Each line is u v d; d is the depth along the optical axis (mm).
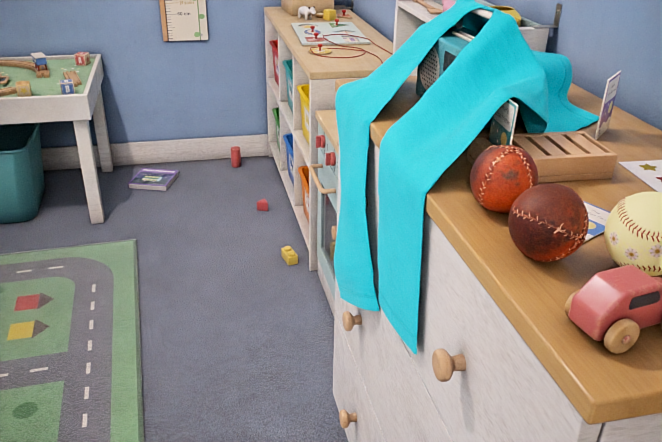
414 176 755
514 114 721
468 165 796
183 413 1493
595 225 661
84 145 2133
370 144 953
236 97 2699
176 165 2726
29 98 2012
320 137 1716
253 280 1978
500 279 574
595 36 1072
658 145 865
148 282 1959
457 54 886
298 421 1477
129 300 1866
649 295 483
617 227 562
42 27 2417
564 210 563
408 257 784
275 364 1645
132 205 2399
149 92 2613
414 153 798
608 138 885
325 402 1531
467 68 848
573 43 1134
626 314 484
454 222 666
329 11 2306
